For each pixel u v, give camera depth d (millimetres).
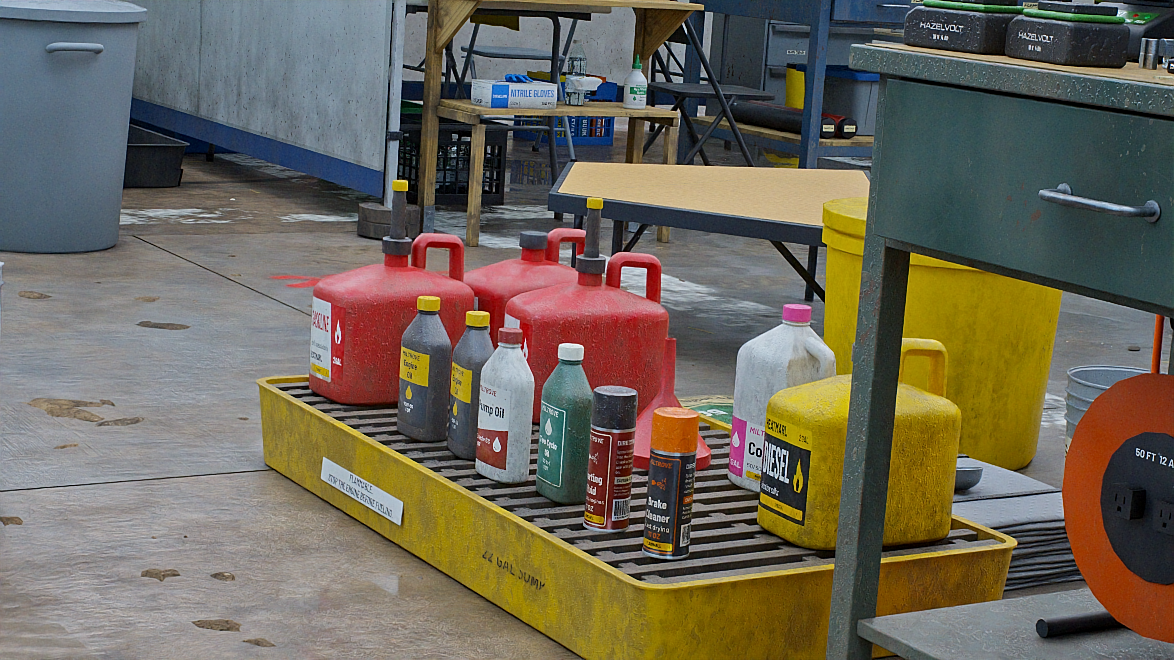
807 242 4839
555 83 7278
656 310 3781
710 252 6839
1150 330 5966
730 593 2909
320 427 3676
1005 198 2282
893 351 2526
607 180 5407
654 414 2982
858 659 2589
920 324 4125
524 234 3995
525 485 3364
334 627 3062
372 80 6697
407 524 3428
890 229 2443
